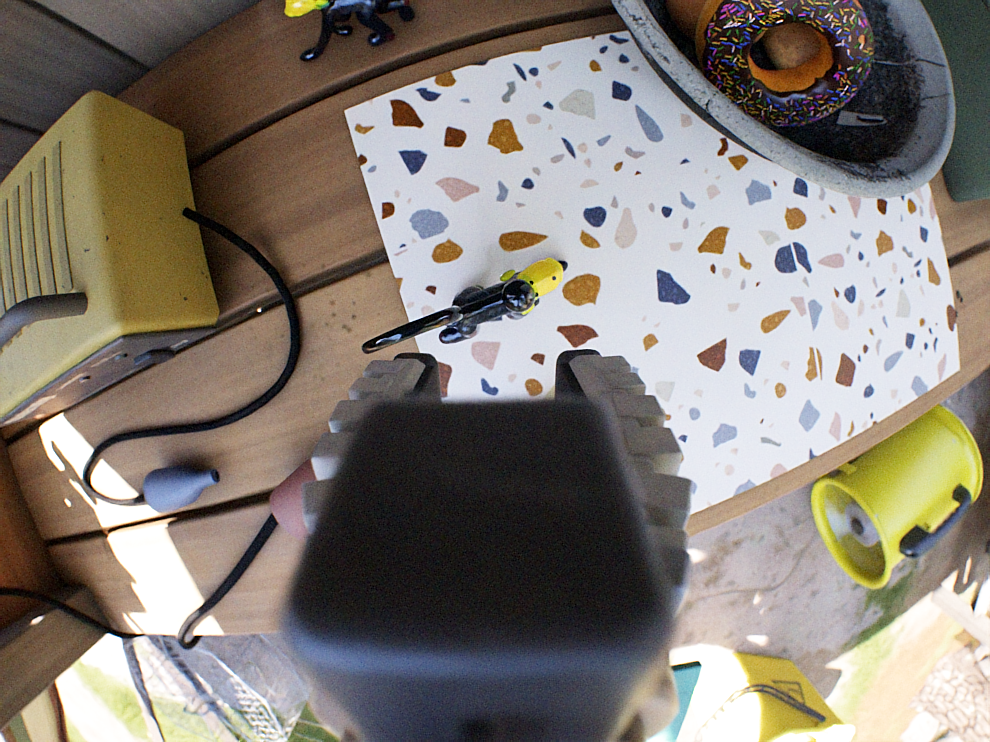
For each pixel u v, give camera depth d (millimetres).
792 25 171
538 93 236
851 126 194
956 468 671
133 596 298
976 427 1025
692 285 247
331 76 240
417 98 239
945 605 1014
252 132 256
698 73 145
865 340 245
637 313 250
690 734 1214
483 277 251
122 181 169
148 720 969
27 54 141
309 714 1252
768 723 801
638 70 231
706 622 1140
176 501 249
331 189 249
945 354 242
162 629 301
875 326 243
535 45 233
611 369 118
